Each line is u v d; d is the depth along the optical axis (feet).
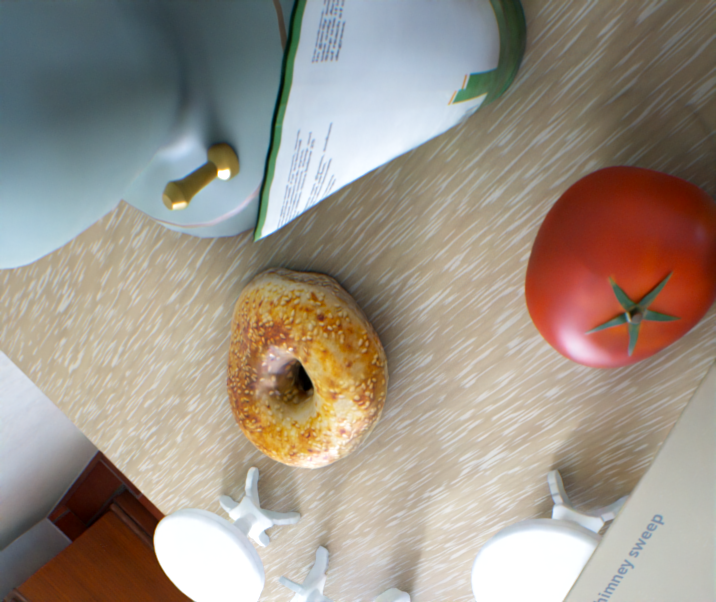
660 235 0.708
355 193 0.972
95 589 6.255
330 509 1.361
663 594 0.936
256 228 0.579
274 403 1.144
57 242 0.724
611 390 0.993
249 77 0.839
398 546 1.347
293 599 1.431
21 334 1.415
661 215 0.704
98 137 0.672
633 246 0.712
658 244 0.711
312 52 0.512
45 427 4.136
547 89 0.810
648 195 0.706
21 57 0.583
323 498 1.350
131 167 0.753
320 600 1.399
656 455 0.831
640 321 0.761
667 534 0.886
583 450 1.067
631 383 0.976
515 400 1.063
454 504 1.230
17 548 6.894
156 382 1.344
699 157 0.790
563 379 1.012
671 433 0.814
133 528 6.680
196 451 1.415
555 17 0.767
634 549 0.901
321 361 1.027
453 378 1.083
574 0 0.752
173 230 1.125
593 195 0.724
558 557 0.957
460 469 1.180
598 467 1.074
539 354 1.004
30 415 3.684
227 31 0.812
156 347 1.290
